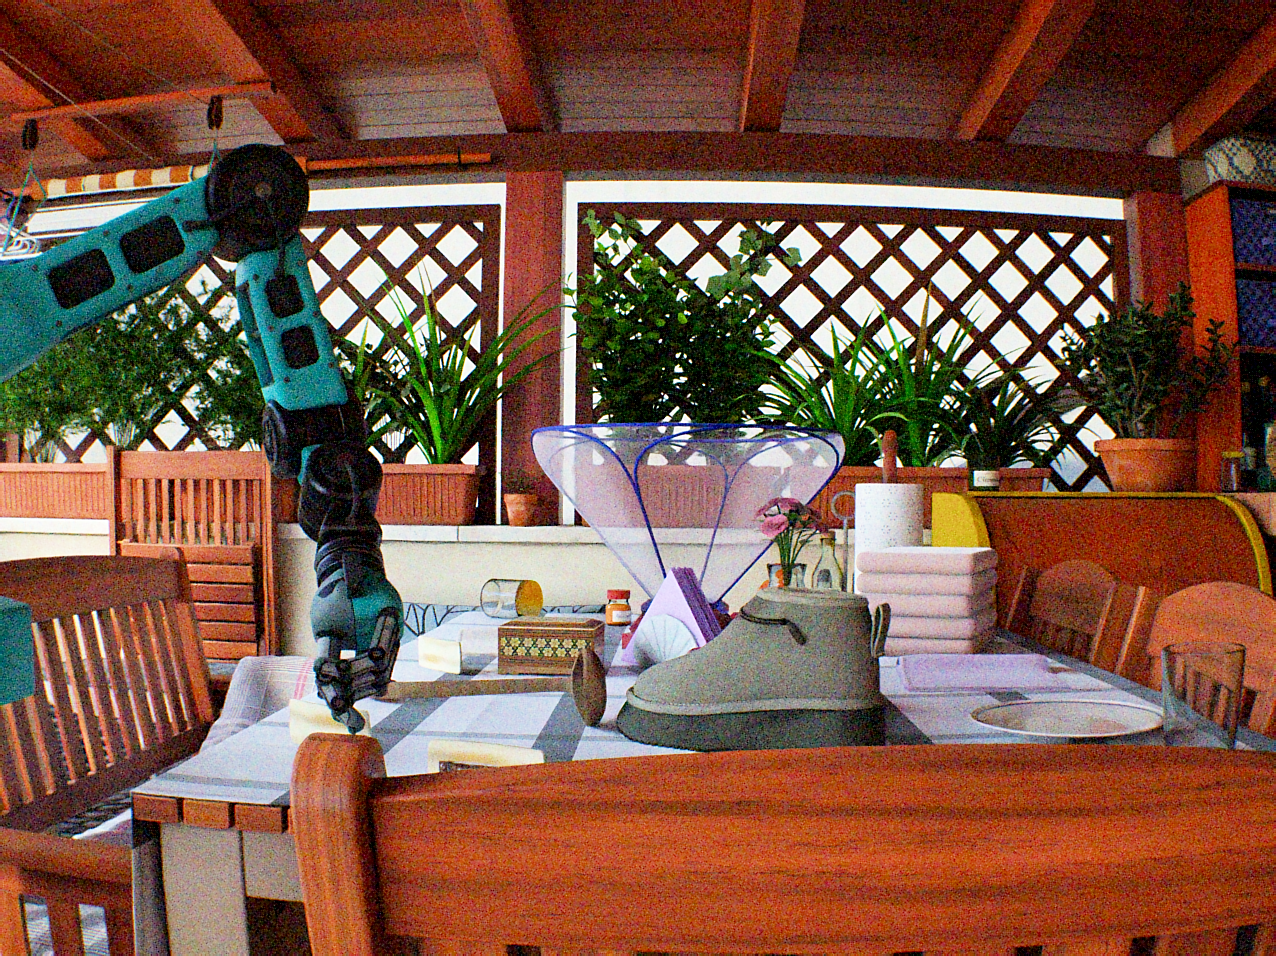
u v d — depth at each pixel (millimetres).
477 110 3263
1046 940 472
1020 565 2332
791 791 469
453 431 2955
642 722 1068
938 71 2909
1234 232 2757
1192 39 2543
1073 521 2404
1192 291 2980
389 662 959
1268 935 468
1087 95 2961
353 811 475
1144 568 2313
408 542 2905
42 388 3044
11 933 1108
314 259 3181
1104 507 2452
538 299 3087
